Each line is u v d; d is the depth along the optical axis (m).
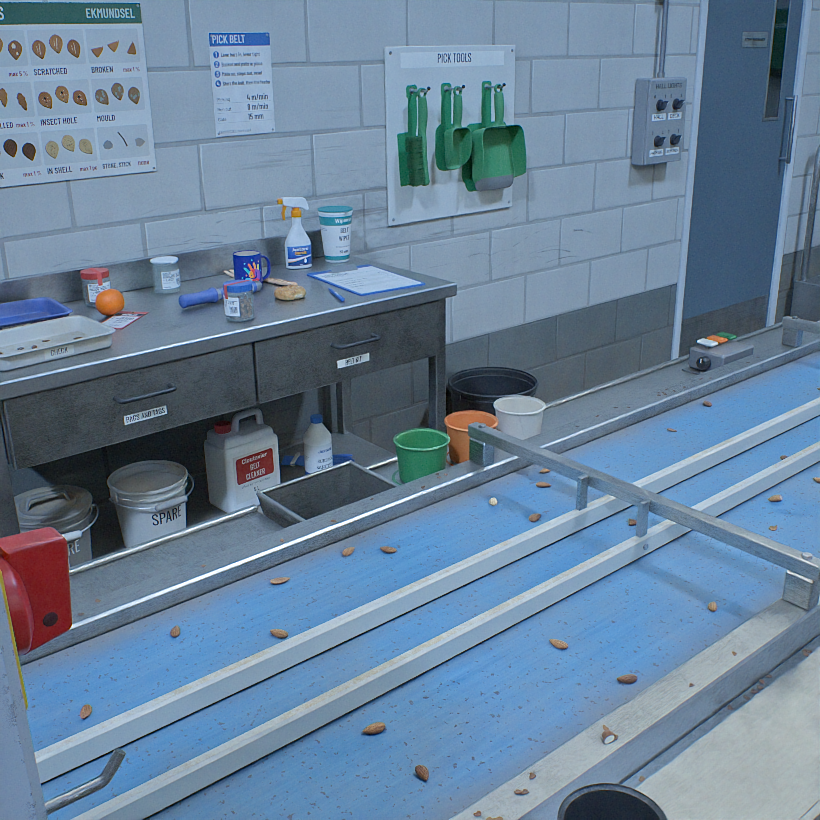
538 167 3.835
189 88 2.803
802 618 1.110
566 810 0.807
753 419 1.757
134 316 2.541
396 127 3.313
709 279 4.847
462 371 3.804
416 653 1.045
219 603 1.200
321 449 2.922
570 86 3.828
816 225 5.411
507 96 3.608
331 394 3.460
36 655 1.091
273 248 3.090
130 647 1.114
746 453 1.614
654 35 4.074
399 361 2.801
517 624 1.150
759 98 4.710
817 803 0.884
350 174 3.255
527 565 1.279
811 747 0.967
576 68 3.823
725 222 4.804
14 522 2.193
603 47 3.891
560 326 4.185
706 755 0.959
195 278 2.938
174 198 2.867
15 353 2.121
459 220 3.636
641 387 1.978
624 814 0.829
